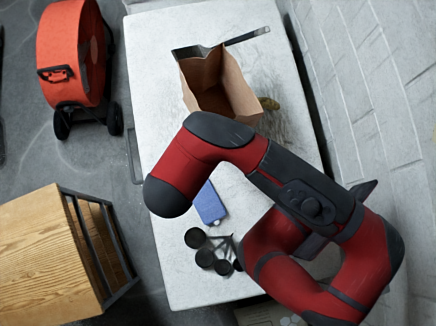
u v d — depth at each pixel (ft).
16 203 3.982
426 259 2.965
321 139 5.405
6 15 7.793
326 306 2.082
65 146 7.352
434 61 2.406
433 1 2.167
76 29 5.216
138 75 4.732
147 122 4.637
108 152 7.392
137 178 7.346
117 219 7.154
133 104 4.677
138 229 7.182
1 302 3.745
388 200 3.656
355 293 2.006
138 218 7.218
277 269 2.722
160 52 4.804
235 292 4.361
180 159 1.915
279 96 4.802
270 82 4.826
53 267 3.894
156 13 4.904
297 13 5.157
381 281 2.012
